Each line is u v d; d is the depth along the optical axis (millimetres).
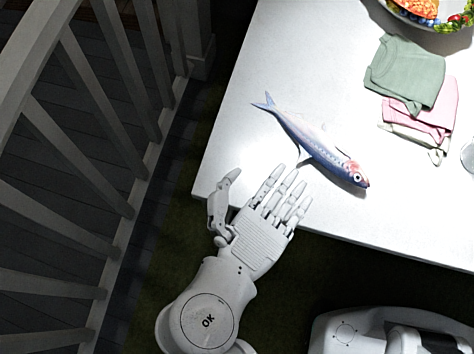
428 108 678
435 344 820
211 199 492
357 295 1295
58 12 538
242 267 468
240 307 427
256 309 1277
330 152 639
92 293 1042
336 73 727
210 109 1509
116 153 1444
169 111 1373
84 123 1482
